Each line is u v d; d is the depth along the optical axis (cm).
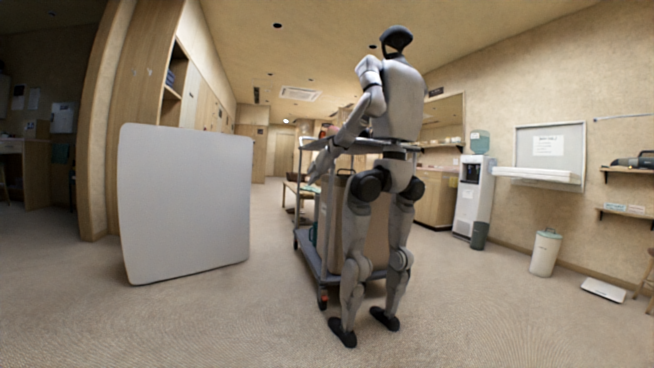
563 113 126.2
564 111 124.9
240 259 139.3
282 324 84.3
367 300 108.1
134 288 82.9
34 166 125.8
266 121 638.5
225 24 219.9
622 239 74.4
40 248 76.8
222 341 67.4
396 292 83.4
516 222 175.9
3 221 82.8
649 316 39.2
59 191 157.9
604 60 81.5
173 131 98.6
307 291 114.6
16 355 22.5
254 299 100.6
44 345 30.5
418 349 69.2
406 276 83.6
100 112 116.8
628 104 70.5
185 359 53.3
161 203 96.9
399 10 182.2
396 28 68.8
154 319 67.6
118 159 77.5
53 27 126.4
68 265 76.0
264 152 645.1
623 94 72.9
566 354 43.3
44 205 141.0
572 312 65.2
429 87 317.0
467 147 248.3
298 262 152.0
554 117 135.7
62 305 49.5
